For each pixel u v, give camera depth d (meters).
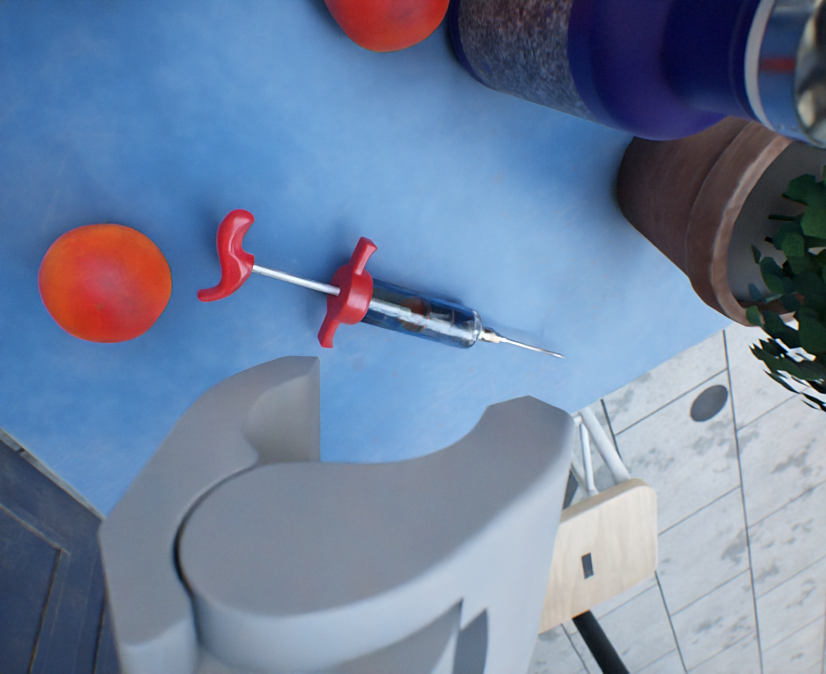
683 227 0.292
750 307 0.278
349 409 0.381
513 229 0.353
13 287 0.283
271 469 0.124
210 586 0.094
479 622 0.126
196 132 0.275
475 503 0.117
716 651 2.628
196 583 0.095
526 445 0.142
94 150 0.266
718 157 0.274
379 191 0.316
